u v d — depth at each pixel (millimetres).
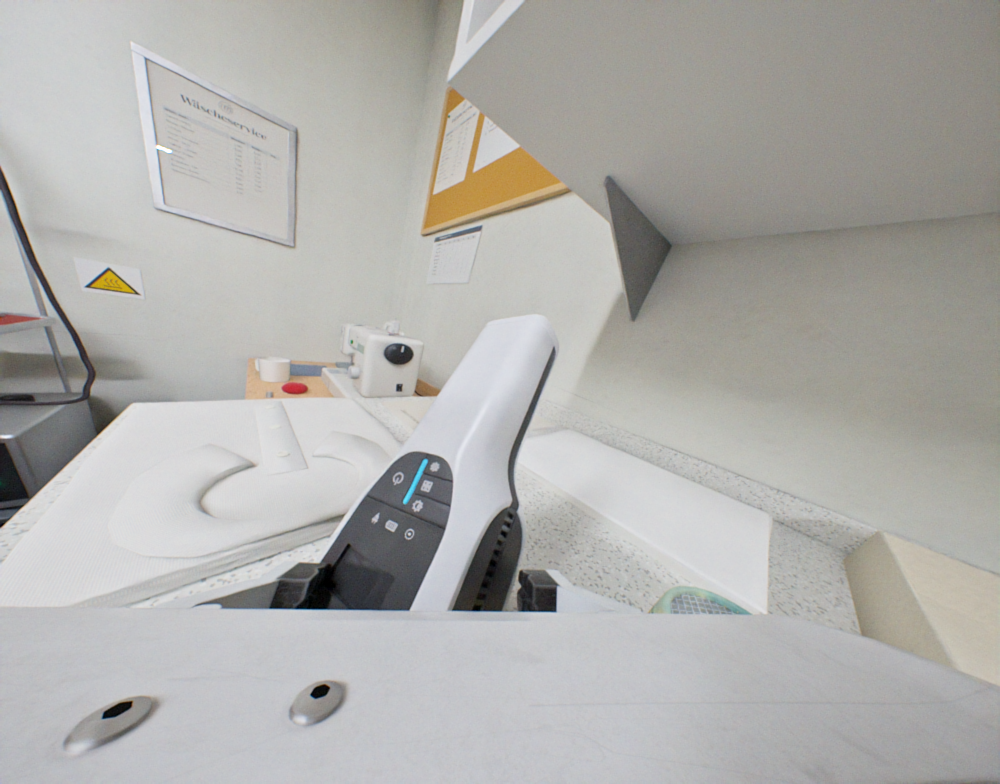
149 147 754
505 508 98
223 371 1088
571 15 158
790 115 192
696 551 248
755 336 369
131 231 808
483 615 57
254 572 168
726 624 61
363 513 105
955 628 222
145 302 887
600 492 320
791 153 223
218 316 1004
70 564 140
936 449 272
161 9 681
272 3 767
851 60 154
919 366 278
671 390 445
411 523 92
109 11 646
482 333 158
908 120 181
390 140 1054
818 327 327
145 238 828
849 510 313
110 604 137
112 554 148
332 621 51
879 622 196
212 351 1040
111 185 754
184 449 247
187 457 232
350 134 981
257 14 761
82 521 164
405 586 78
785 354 348
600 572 216
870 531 294
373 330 734
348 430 345
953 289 264
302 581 80
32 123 655
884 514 296
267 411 353
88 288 809
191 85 750
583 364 563
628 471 393
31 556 141
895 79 160
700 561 236
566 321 591
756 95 183
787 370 347
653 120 216
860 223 296
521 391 124
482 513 89
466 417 112
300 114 892
